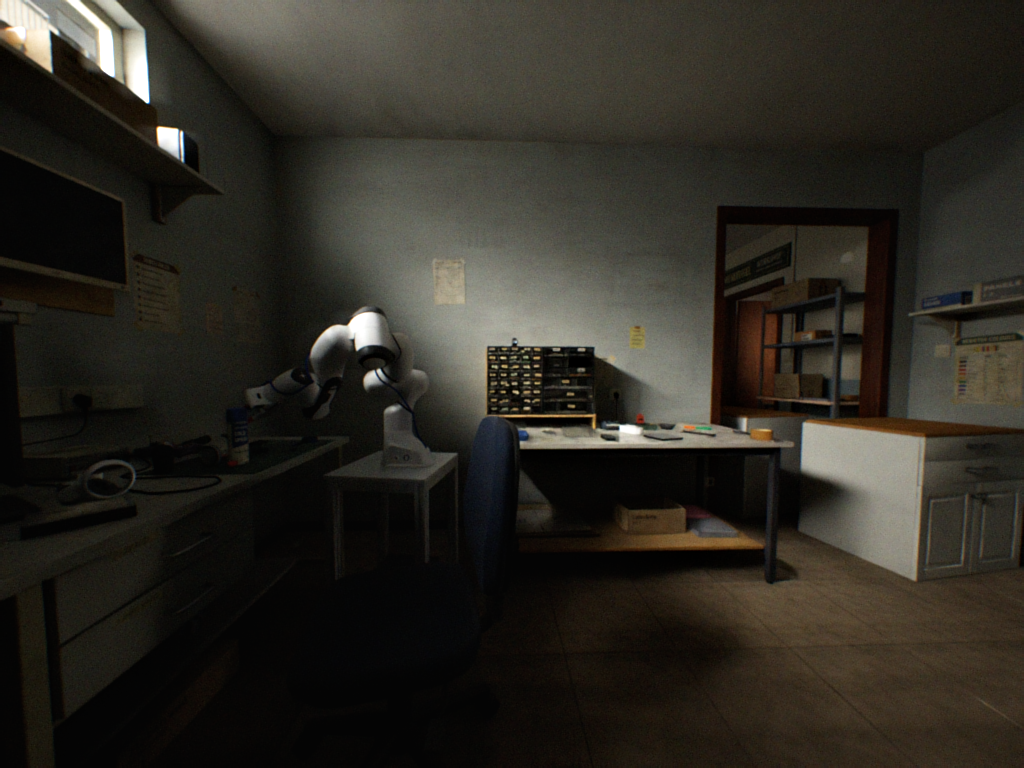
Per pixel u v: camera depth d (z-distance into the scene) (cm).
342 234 239.0
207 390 179.0
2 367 64.5
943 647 142.7
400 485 126.4
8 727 56.8
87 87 107.7
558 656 137.9
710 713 114.7
